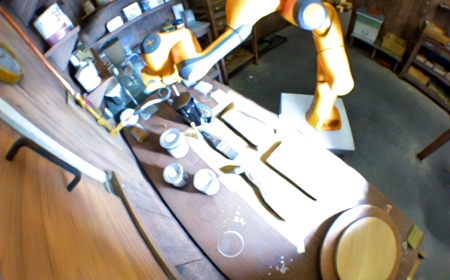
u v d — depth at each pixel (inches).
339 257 14.74
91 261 5.07
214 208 23.18
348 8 129.33
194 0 60.60
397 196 42.74
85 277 4.11
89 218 7.19
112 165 17.68
